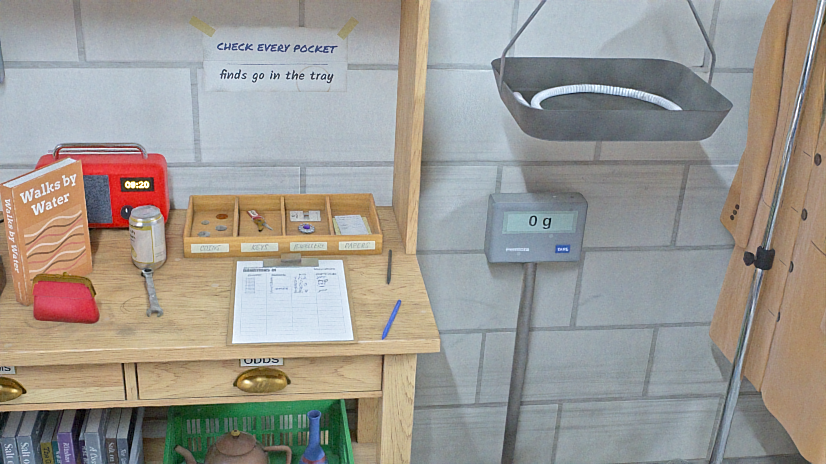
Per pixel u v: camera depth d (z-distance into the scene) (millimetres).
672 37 2160
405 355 1800
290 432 2320
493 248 2215
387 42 2076
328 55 2069
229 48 2034
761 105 2089
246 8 2005
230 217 2132
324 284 1897
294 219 2134
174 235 2058
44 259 1783
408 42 1941
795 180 1976
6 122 2042
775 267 2062
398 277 1945
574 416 2599
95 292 1726
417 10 1820
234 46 2033
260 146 2142
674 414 2645
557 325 2462
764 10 2160
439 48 2098
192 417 2258
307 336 1729
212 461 2168
